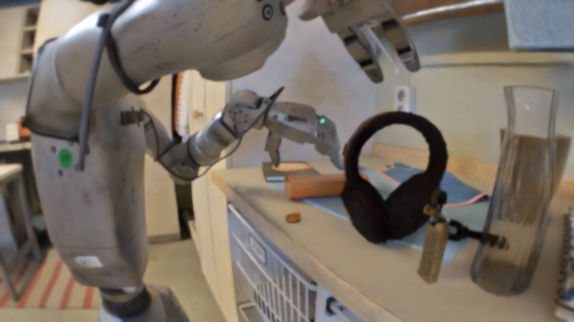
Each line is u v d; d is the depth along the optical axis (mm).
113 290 317
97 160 236
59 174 217
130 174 290
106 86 129
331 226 406
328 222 422
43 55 136
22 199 1200
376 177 690
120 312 305
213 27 108
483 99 652
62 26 1335
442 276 252
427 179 338
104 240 251
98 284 273
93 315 1016
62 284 1162
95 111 226
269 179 637
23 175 1630
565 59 402
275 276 903
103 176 243
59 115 152
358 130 336
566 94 418
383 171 746
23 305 818
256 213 464
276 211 467
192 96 1350
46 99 136
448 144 777
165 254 1862
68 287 1158
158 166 1910
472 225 364
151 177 1891
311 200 514
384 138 1023
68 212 228
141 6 102
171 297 488
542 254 242
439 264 239
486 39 609
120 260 269
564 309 119
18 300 826
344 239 362
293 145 889
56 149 213
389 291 239
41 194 212
